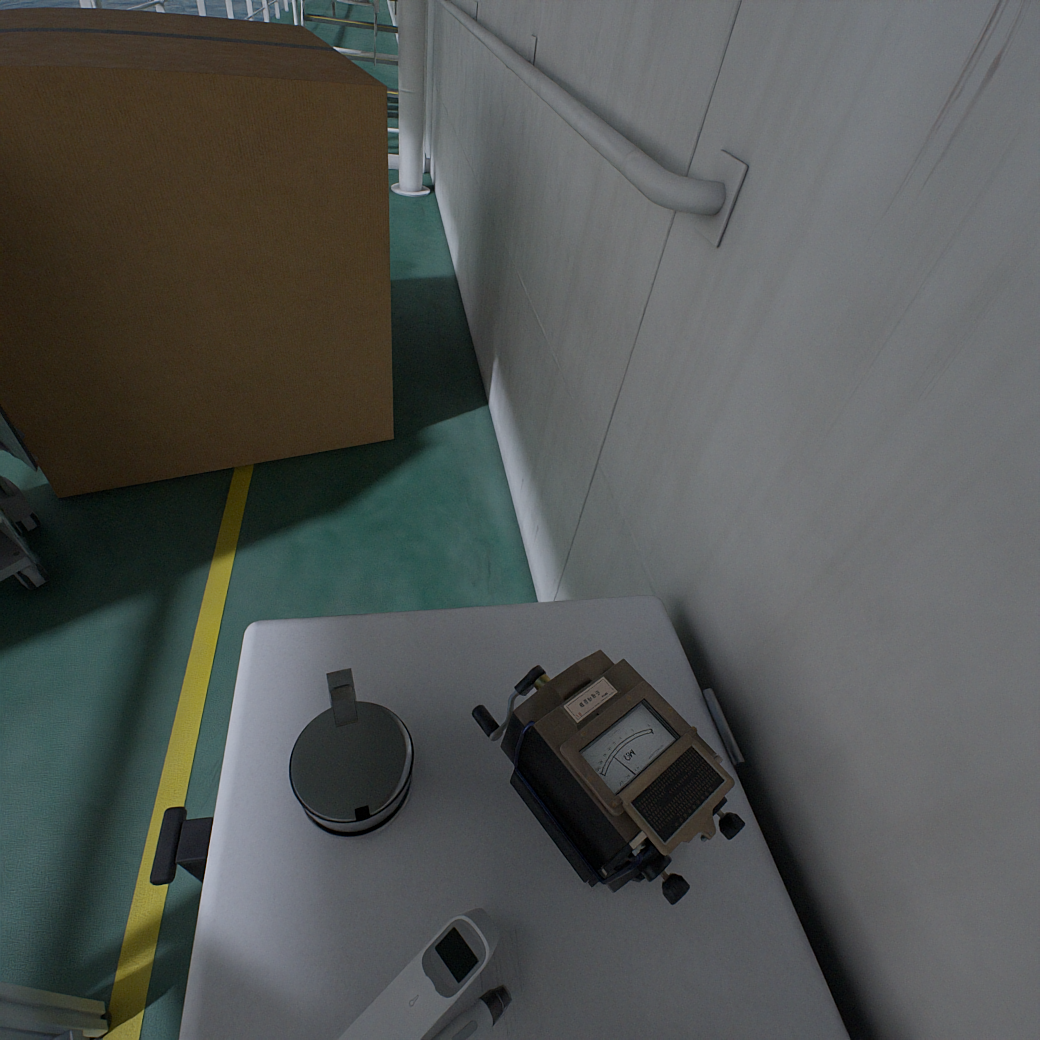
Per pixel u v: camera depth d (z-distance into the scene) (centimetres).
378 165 122.0
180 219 113.2
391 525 152.5
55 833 92.8
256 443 157.6
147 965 82.8
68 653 115.0
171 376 134.4
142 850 93.0
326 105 110.6
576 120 78.8
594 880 44.3
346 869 44.2
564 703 44.0
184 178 108.8
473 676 57.7
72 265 110.6
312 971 39.5
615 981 41.5
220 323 130.8
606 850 40.8
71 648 115.8
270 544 142.3
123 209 108.0
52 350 119.4
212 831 45.4
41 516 138.5
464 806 48.8
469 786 50.0
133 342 125.4
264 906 41.8
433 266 277.2
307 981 39.1
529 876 45.6
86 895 87.7
